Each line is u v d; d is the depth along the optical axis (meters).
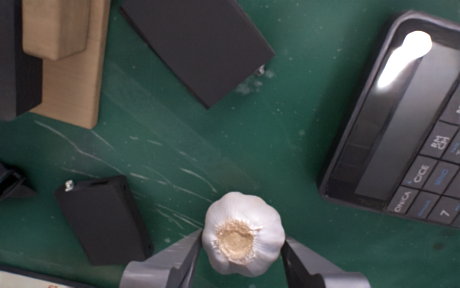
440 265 0.220
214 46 0.150
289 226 0.212
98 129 0.188
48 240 0.232
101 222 0.203
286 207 0.205
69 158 0.199
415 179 0.169
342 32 0.156
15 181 0.201
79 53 0.159
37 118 0.187
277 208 0.206
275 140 0.184
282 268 0.230
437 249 0.214
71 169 0.202
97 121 0.186
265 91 0.172
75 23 0.139
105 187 0.191
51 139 0.193
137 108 0.181
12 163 0.203
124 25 0.161
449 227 0.187
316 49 0.160
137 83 0.174
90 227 0.206
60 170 0.203
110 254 0.216
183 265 0.150
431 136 0.157
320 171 0.177
